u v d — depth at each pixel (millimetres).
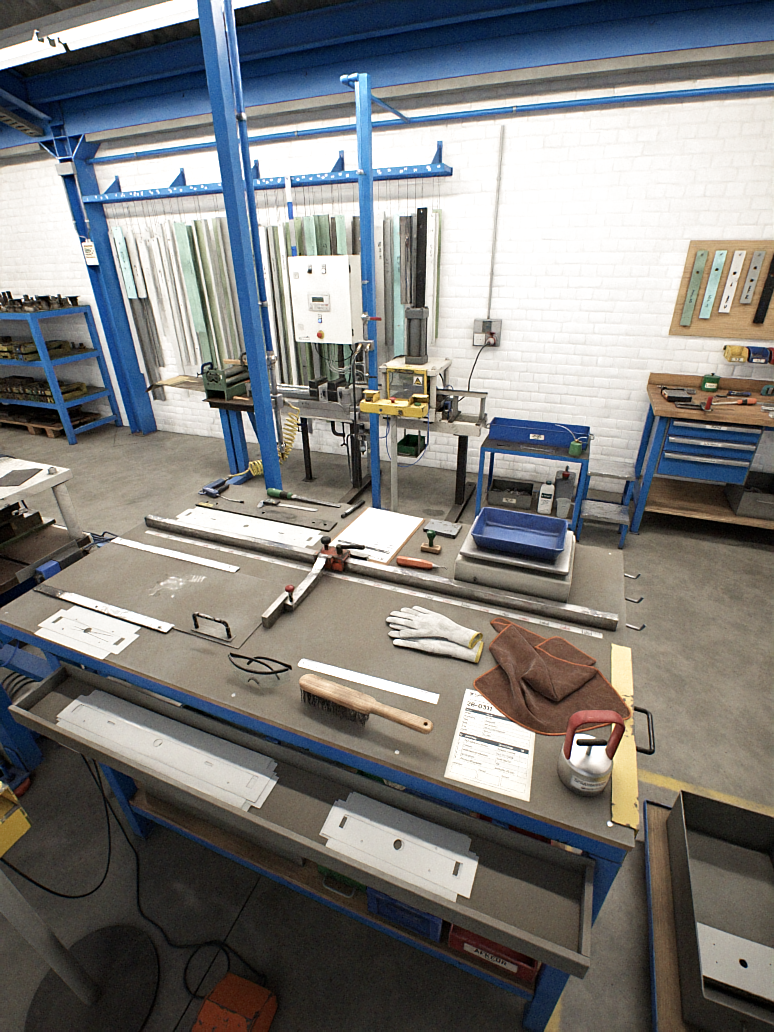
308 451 4138
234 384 3959
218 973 1340
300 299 3481
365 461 4642
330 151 3590
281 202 3896
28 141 4256
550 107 2947
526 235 3377
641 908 1457
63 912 1469
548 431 3150
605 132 2963
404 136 3371
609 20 2582
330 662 1106
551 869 832
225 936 1417
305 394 3765
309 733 942
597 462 3403
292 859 1378
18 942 1400
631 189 3044
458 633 1130
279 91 3342
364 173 2657
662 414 2940
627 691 1013
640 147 2935
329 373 4348
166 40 3320
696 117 2777
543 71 2785
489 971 1164
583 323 3499
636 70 2676
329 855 826
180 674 1080
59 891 1520
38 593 1348
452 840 877
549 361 3700
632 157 2973
